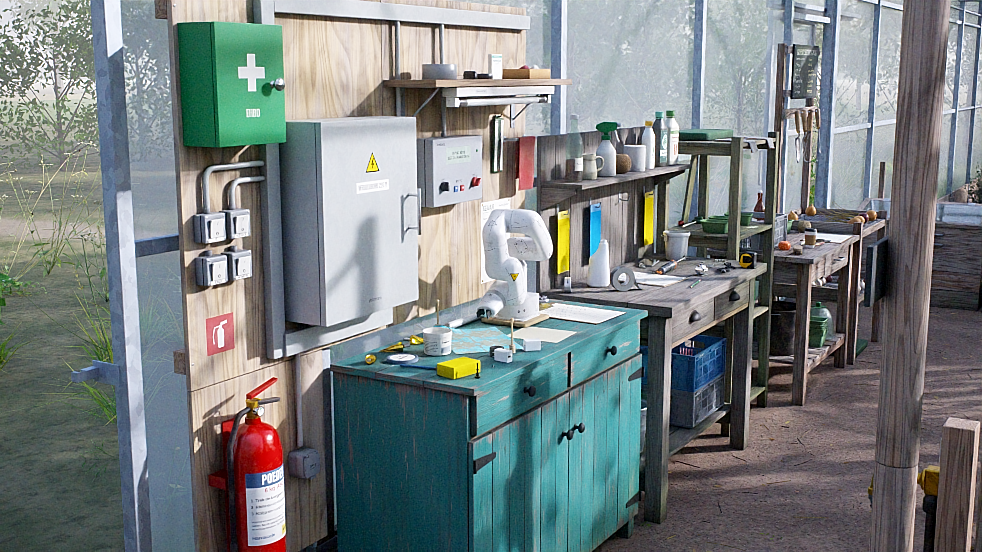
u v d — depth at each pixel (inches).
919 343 79.95
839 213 271.11
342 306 120.74
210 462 114.42
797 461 195.99
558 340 140.43
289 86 119.59
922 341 80.02
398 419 125.68
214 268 109.74
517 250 148.67
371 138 122.49
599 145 185.31
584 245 183.87
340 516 132.63
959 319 309.73
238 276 113.13
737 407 201.20
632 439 159.43
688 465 194.13
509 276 141.14
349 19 127.29
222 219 109.94
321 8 121.17
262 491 113.04
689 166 202.38
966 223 319.02
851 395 236.38
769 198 220.31
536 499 135.00
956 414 223.16
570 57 639.17
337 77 126.37
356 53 128.94
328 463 135.13
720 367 199.71
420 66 140.20
